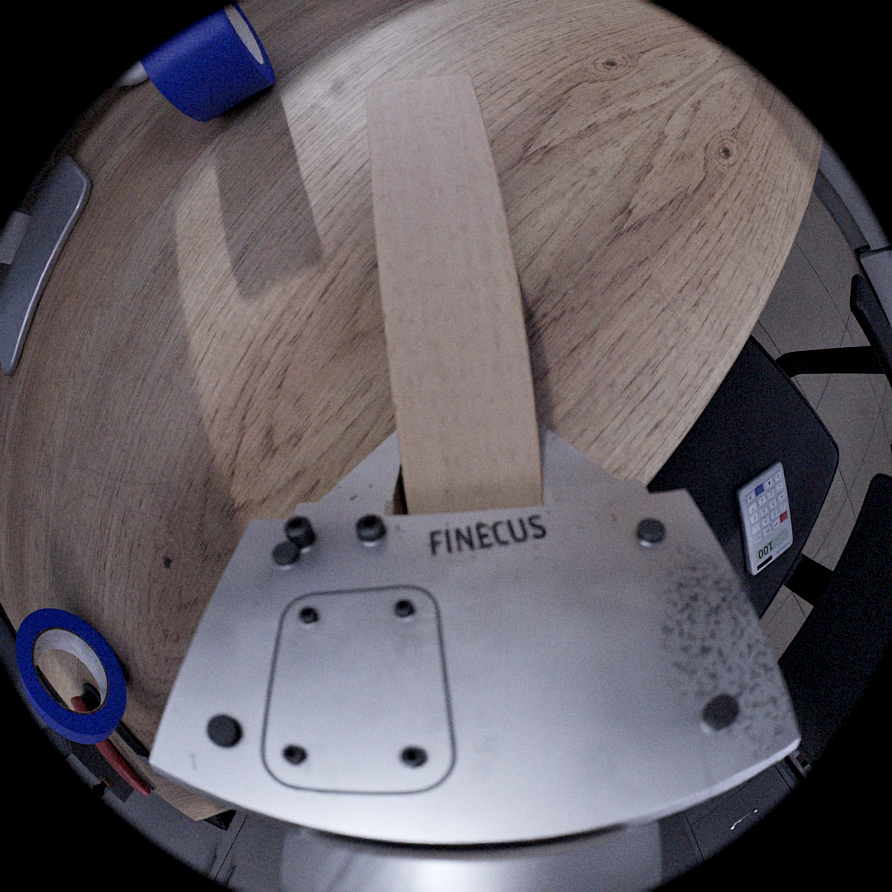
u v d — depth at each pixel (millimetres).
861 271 733
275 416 183
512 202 164
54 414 193
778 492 413
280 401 182
